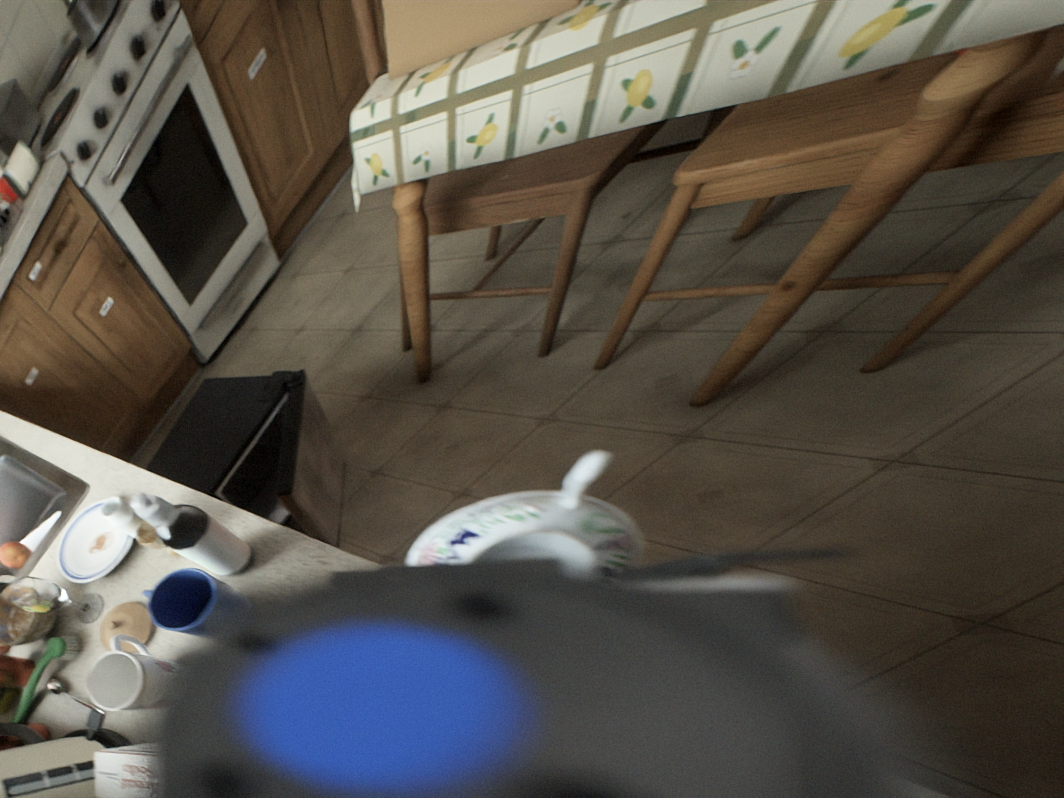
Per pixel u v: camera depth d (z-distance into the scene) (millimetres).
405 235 830
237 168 1332
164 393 1881
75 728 531
